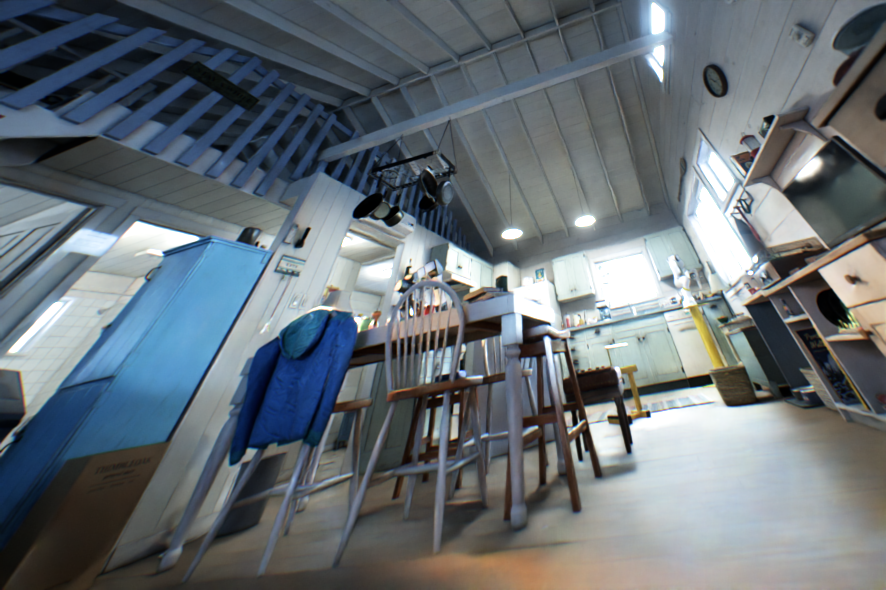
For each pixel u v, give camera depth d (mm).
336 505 1685
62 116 1827
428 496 1530
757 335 2463
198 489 1387
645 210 5938
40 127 1758
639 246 5505
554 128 5382
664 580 652
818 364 1513
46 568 1147
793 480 974
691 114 3095
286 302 2366
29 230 2218
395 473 1256
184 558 1333
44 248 2073
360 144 3403
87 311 3680
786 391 2393
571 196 5925
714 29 2116
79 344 3559
